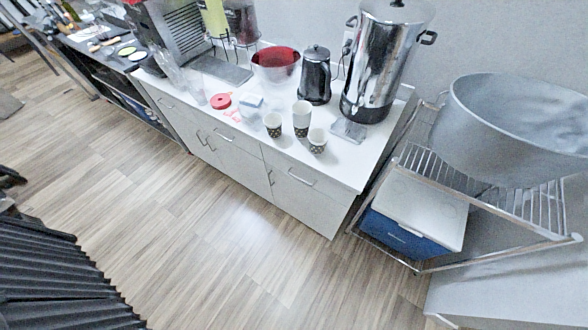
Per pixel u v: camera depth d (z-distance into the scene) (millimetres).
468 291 981
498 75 671
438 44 783
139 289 1360
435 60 825
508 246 892
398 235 1179
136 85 1303
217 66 1226
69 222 1640
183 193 1755
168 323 1252
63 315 898
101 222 1631
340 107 944
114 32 1495
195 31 1191
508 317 740
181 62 1202
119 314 1171
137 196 1753
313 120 944
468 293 975
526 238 829
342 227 1549
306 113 825
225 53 1313
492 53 718
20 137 2200
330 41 1008
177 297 1327
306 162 812
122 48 1321
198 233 1557
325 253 1449
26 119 2363
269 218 1606
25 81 2810
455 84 675
